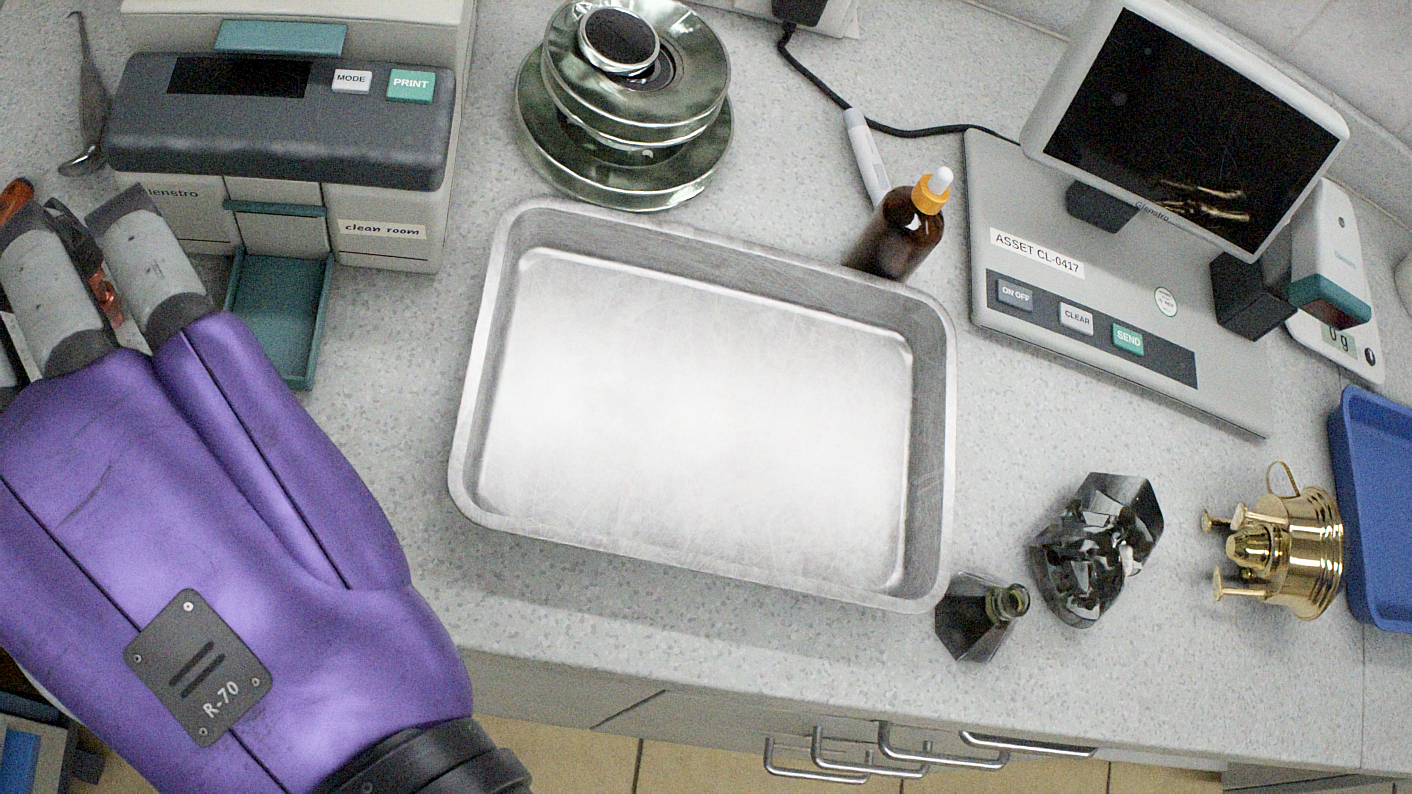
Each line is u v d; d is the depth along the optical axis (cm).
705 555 60.6
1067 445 62.2
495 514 57.2
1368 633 58.6
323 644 31.6
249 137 52.4
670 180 63.8
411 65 53.5
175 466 31.6
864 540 60.7
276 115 52.7
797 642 59.5
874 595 56.0
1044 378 63.3
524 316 64.0
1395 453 61.9
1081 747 67.2
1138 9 42.3
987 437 62.3
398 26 51.4
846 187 66.4
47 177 67.1
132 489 31.5
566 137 65.2
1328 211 47.2
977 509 61.2
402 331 64.0
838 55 69.3
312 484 32.4
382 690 31.7
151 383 32.1
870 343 63.6
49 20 70.6
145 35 53.5
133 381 31.8
